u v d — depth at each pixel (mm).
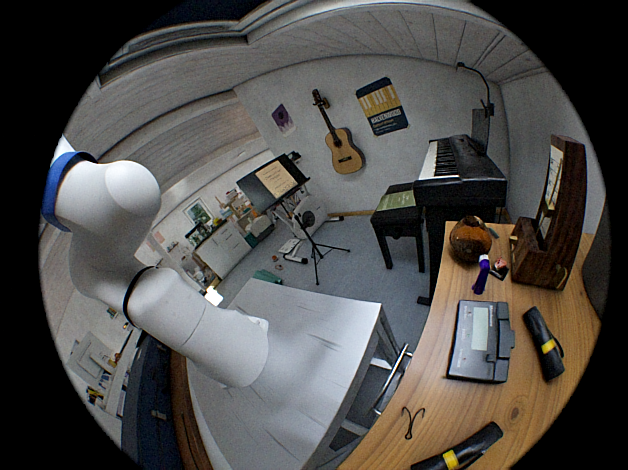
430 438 73
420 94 747
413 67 596
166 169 1813
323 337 234
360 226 1914
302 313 294
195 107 1307
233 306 426
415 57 514
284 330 278
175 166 1963
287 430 126
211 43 226
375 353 782
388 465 64
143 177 95
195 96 1058
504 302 124
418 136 1029
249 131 2965
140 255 2910
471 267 210
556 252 68
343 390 155
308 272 1695
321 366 195
